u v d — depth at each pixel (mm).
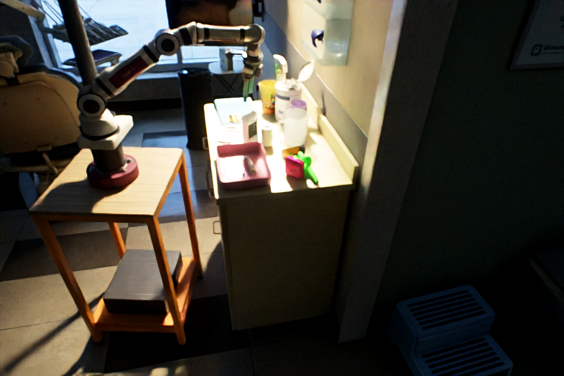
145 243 2172
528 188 1419
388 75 968
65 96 1949
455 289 1650
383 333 1735
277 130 1547
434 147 1199
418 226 1415
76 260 2056
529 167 1350
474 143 1225
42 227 1240
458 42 998
